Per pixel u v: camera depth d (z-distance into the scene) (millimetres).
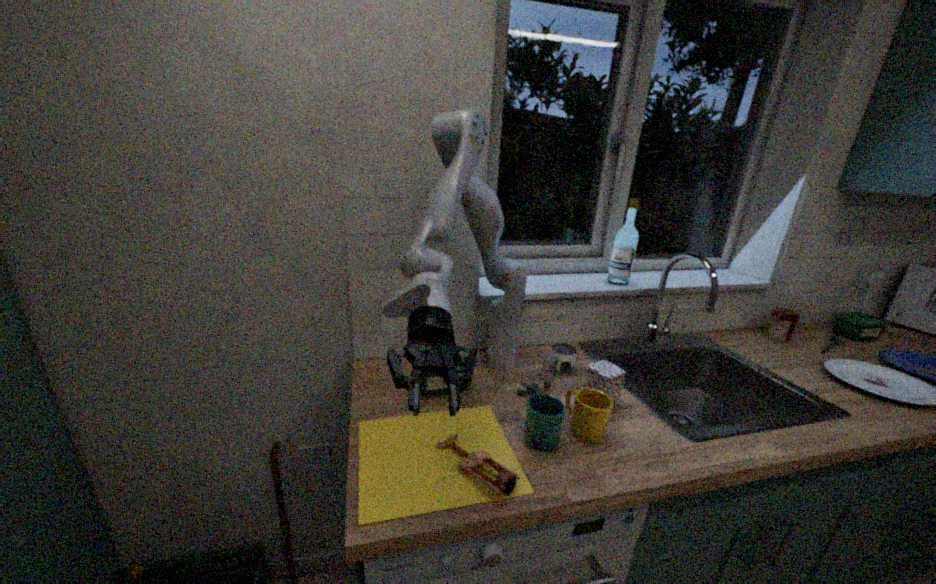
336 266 1054
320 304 1081
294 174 949
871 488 1041
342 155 960
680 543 920
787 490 938
